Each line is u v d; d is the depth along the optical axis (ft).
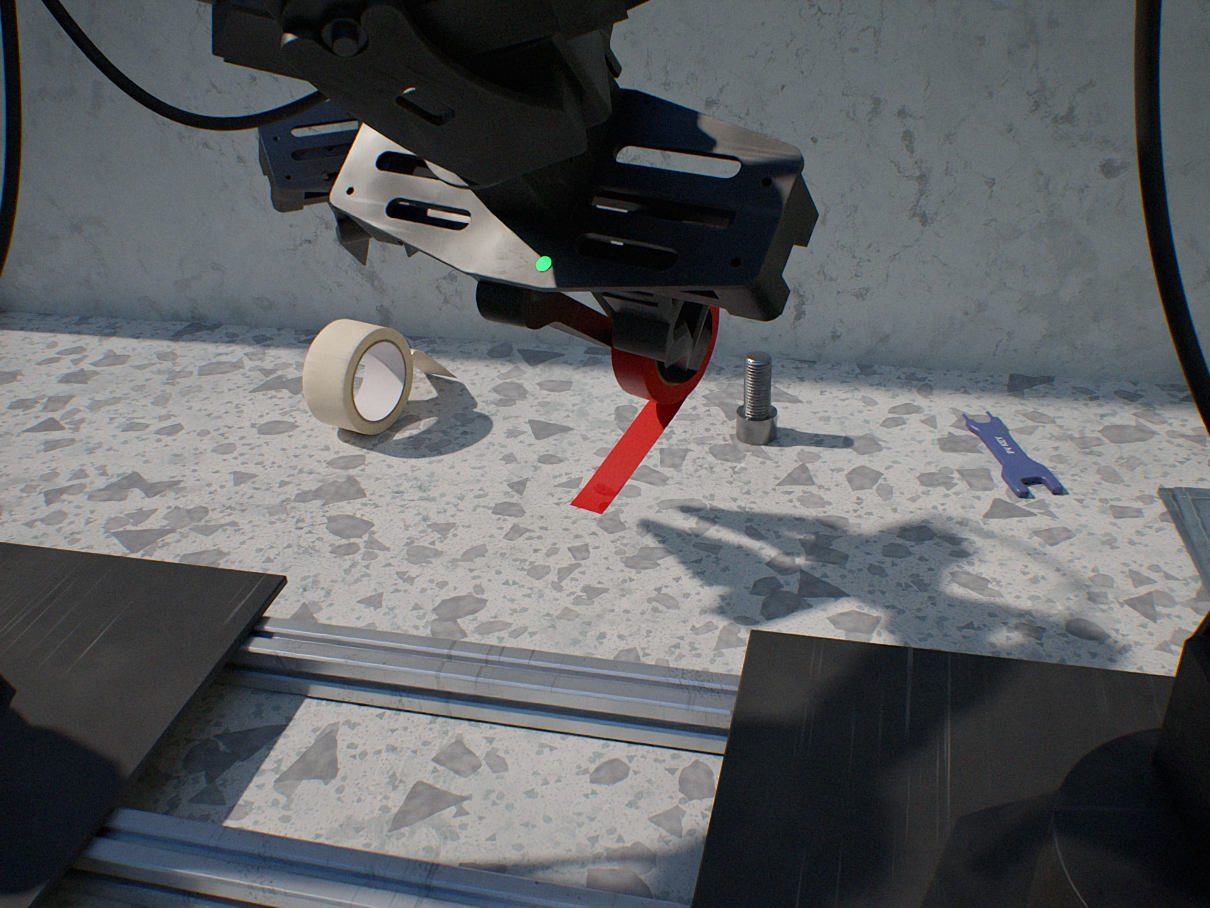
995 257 2.937
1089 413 2.885
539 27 0.836
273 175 2.001
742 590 2.346
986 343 3.058
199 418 3.083
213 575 2.269
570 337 3.342
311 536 2.583
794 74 2.826
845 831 1.663
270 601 2.205
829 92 2.828
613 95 1.111
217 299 3.563
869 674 1.941
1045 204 2.842
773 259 1.026
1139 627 2.190
